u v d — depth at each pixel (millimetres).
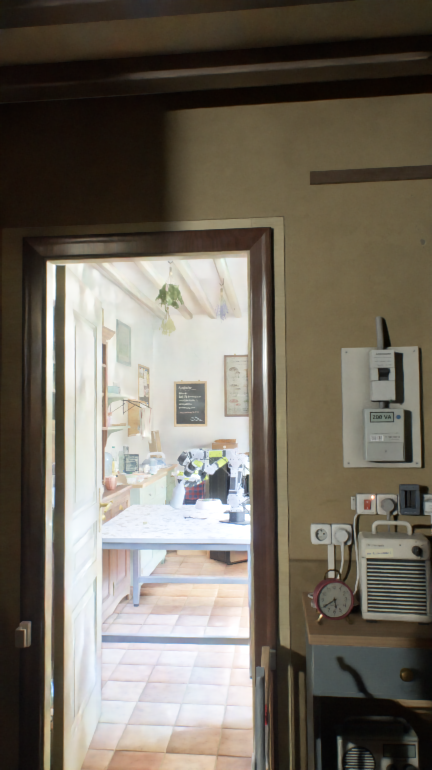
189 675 3389
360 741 1695
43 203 2195
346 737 1704
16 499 2152
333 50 1879
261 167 2115
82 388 2576
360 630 1644
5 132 2223
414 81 2071
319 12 1743
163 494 5883
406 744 1689
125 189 2164
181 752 2616
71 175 2188
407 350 2005
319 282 2074
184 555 6300
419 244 2044
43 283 2170
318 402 2056
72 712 2380
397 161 2065
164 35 1841
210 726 2829
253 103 2128
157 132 2161
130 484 4895
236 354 8264
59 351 2274
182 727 2822
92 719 2728
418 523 2002
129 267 5721
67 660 2267
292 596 2035
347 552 2022
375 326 2047
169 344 8371
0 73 1994
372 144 2077
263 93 2126
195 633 4037
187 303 7562
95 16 1642
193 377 8313
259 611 2029
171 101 2161
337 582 1692
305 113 2107
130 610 4532
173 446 8298
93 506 2784
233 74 1923
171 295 4924
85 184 2181
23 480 2131
